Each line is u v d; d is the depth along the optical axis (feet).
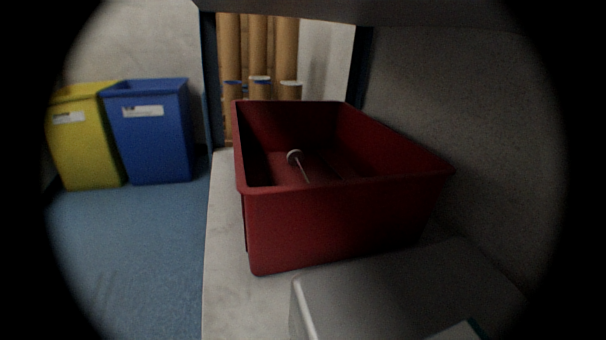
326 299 0.621
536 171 0.906
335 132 2.188
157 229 3.304
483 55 1.090
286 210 0.860
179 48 4.276
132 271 2.637
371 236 1.096
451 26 1.158
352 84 2.236
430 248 0.810
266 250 0.938
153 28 3.955
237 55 2.897
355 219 0.999
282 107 1.925
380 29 1.892
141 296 2.379
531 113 0.903
